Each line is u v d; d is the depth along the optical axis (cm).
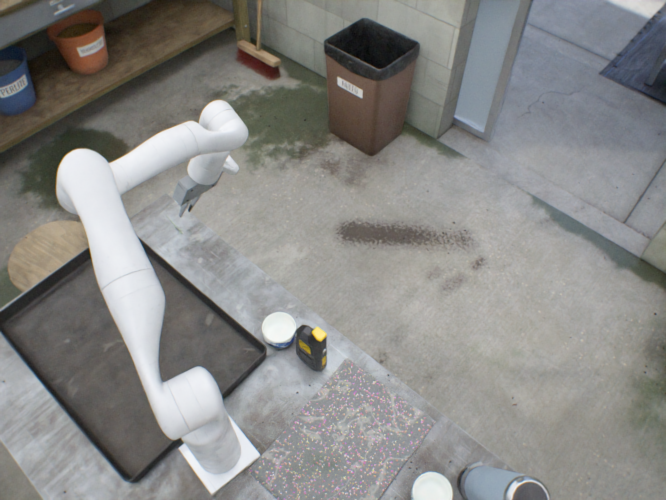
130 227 90.0
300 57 334.1
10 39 224.2
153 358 85.2
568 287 238.8
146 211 150.7
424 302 232.6
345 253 247.8
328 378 121.6
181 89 320.2
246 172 278.3
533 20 379.9
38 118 266.1
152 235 145.5
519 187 276.2
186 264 139.9
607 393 208.0
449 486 103.4
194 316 130.1
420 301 232.9
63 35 281.5
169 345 125.2
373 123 268.2
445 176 279.6
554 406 204.6
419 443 112.6
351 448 111.6
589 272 244.1
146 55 300.7
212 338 126.6
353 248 249.7
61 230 176.3
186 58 340.2
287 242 251.0
